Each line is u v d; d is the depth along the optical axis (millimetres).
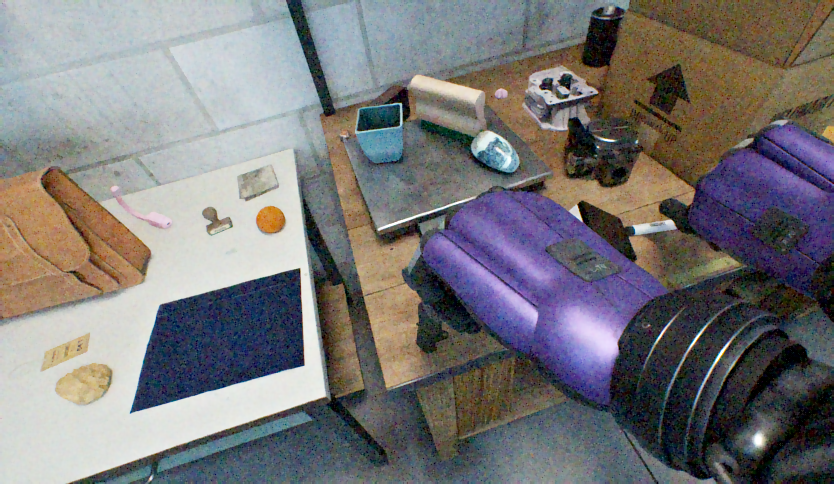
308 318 676
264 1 795
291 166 1000
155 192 1010
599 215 560
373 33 901
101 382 624
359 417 1313
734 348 153
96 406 620
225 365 635
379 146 684
